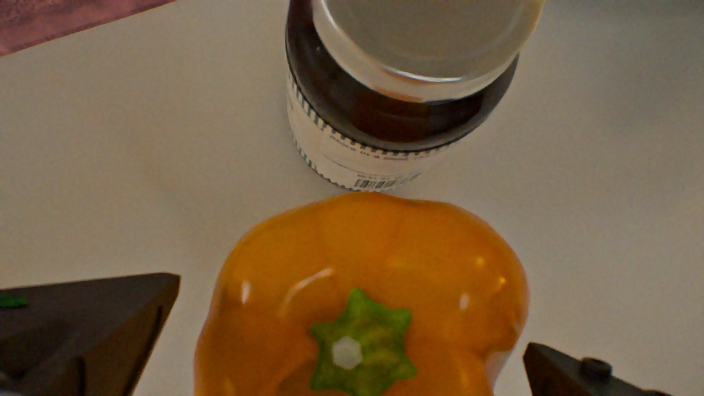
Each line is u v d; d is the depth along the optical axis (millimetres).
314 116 169
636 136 265
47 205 232
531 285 249
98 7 243
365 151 171
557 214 255
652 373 249
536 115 261
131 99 243
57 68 241
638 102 268
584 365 110
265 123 247
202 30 251
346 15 128
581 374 109
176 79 246
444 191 251
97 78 242
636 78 270
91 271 230
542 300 248
